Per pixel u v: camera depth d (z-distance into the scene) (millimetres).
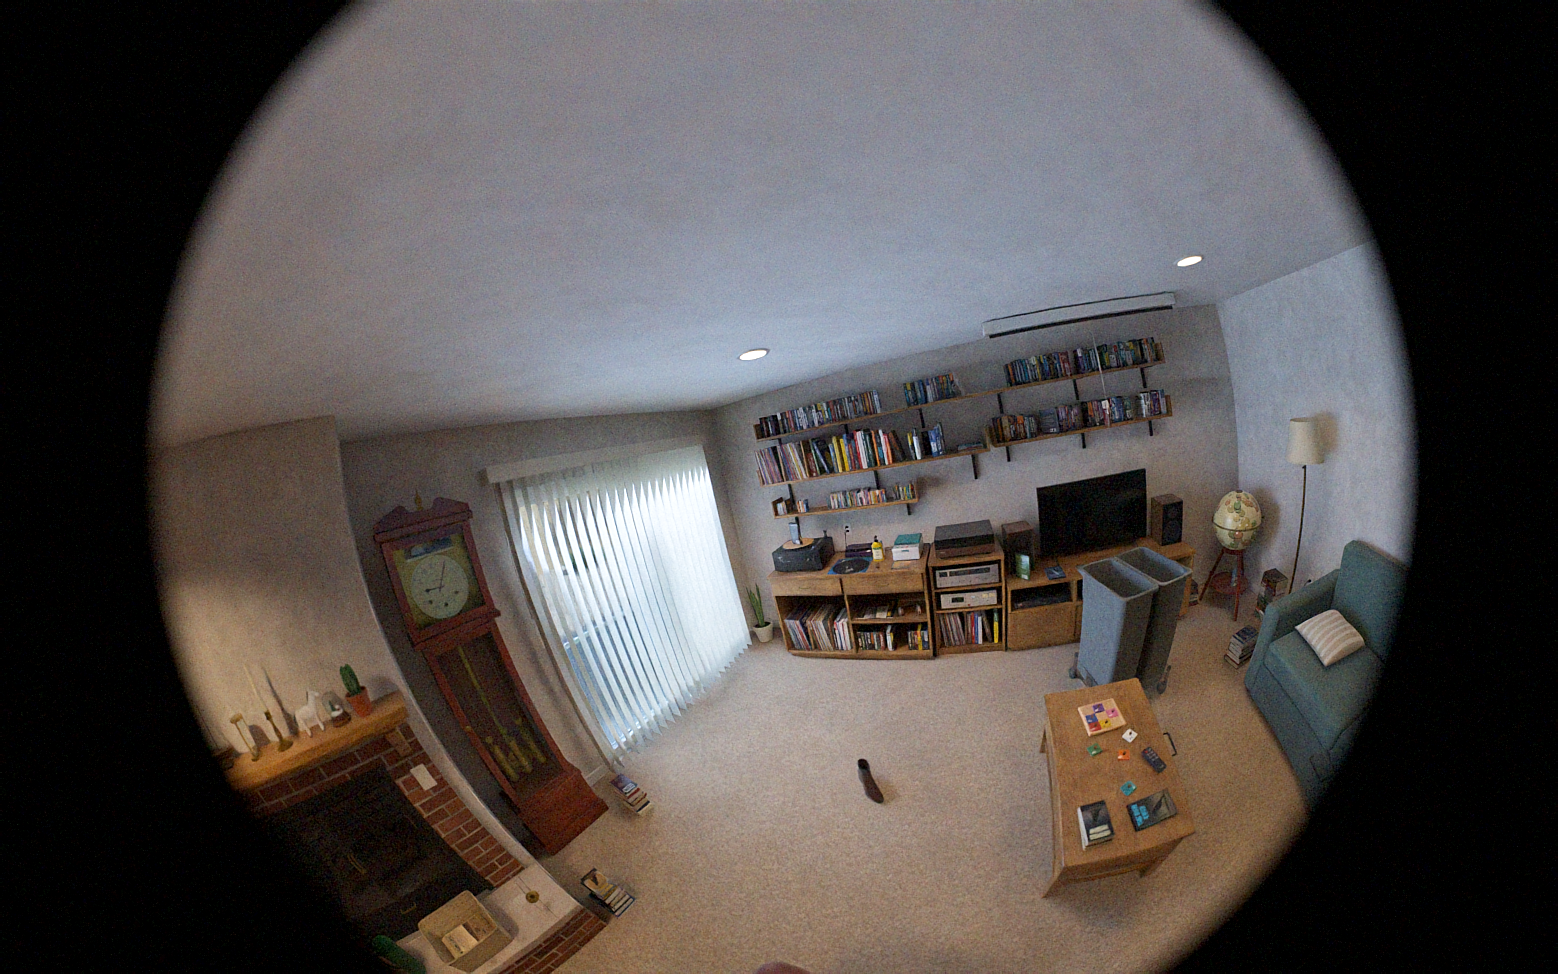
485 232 433
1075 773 842
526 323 829
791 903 867
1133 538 2018
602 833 1284
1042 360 2205
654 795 1632
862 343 2112
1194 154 260
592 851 1136
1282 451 966
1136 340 1824
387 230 284
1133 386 2015
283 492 466
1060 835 620
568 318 899
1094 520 2168
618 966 437
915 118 406
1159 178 405
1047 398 2374
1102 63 176
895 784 1497
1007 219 750
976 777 1358
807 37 245
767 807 1504
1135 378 1996
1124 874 387
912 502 2776
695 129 389
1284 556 909
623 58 227
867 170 553
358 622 664
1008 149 462
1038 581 2161
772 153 479
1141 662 1289
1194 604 1644
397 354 634
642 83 276
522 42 145
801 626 3047
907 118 407
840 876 986
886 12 200
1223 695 819
